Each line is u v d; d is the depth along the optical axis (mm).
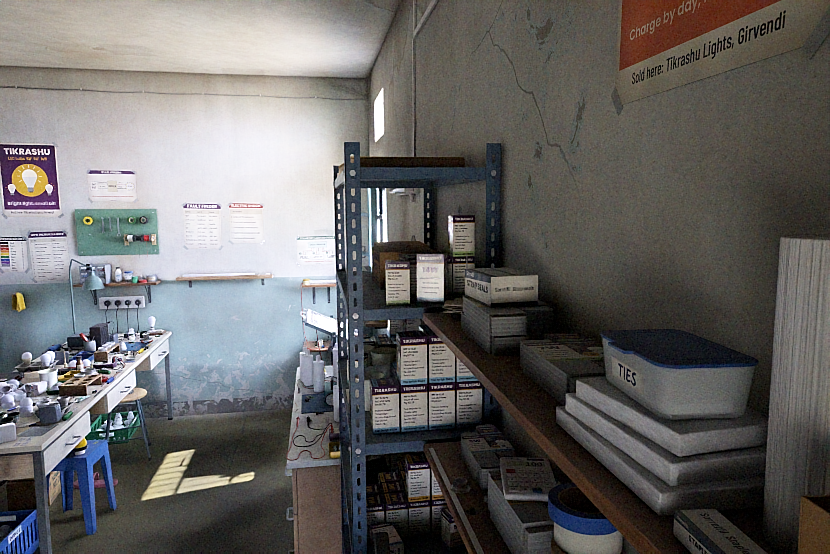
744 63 671
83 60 4427
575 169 1104
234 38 3837
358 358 1511
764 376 655
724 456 547
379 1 3152
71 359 4012
